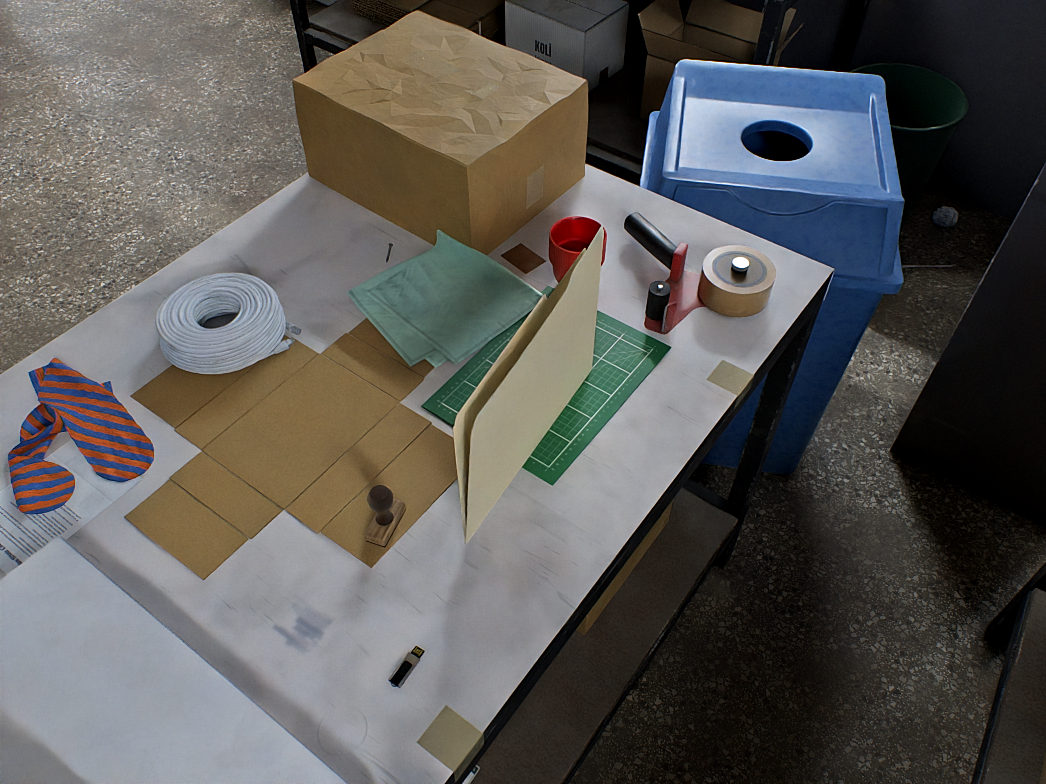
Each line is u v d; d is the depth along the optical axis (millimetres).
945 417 2099
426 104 1355
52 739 867
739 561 2066
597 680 1653
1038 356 1856
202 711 884
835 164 1702
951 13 2608
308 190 1516
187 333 1210
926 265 2736
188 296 1259
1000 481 2121
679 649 1925
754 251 1334
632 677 1671
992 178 2833
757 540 2103
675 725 1819
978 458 2117
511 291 1347
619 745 1792
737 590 2017
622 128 2804
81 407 1191
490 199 1339
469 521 1026
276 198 1501
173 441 1165
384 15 3191
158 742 864
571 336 1088
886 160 1679
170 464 1140
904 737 1807
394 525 1065
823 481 2214
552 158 1421
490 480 1027
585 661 1677
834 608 1990
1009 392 1952
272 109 3299
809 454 2268
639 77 3001
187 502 1100
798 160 1711
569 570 1042
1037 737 1563
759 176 1669
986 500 2179
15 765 851
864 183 1663
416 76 1403
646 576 1794
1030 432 1985
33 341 2521
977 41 2612
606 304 1335
